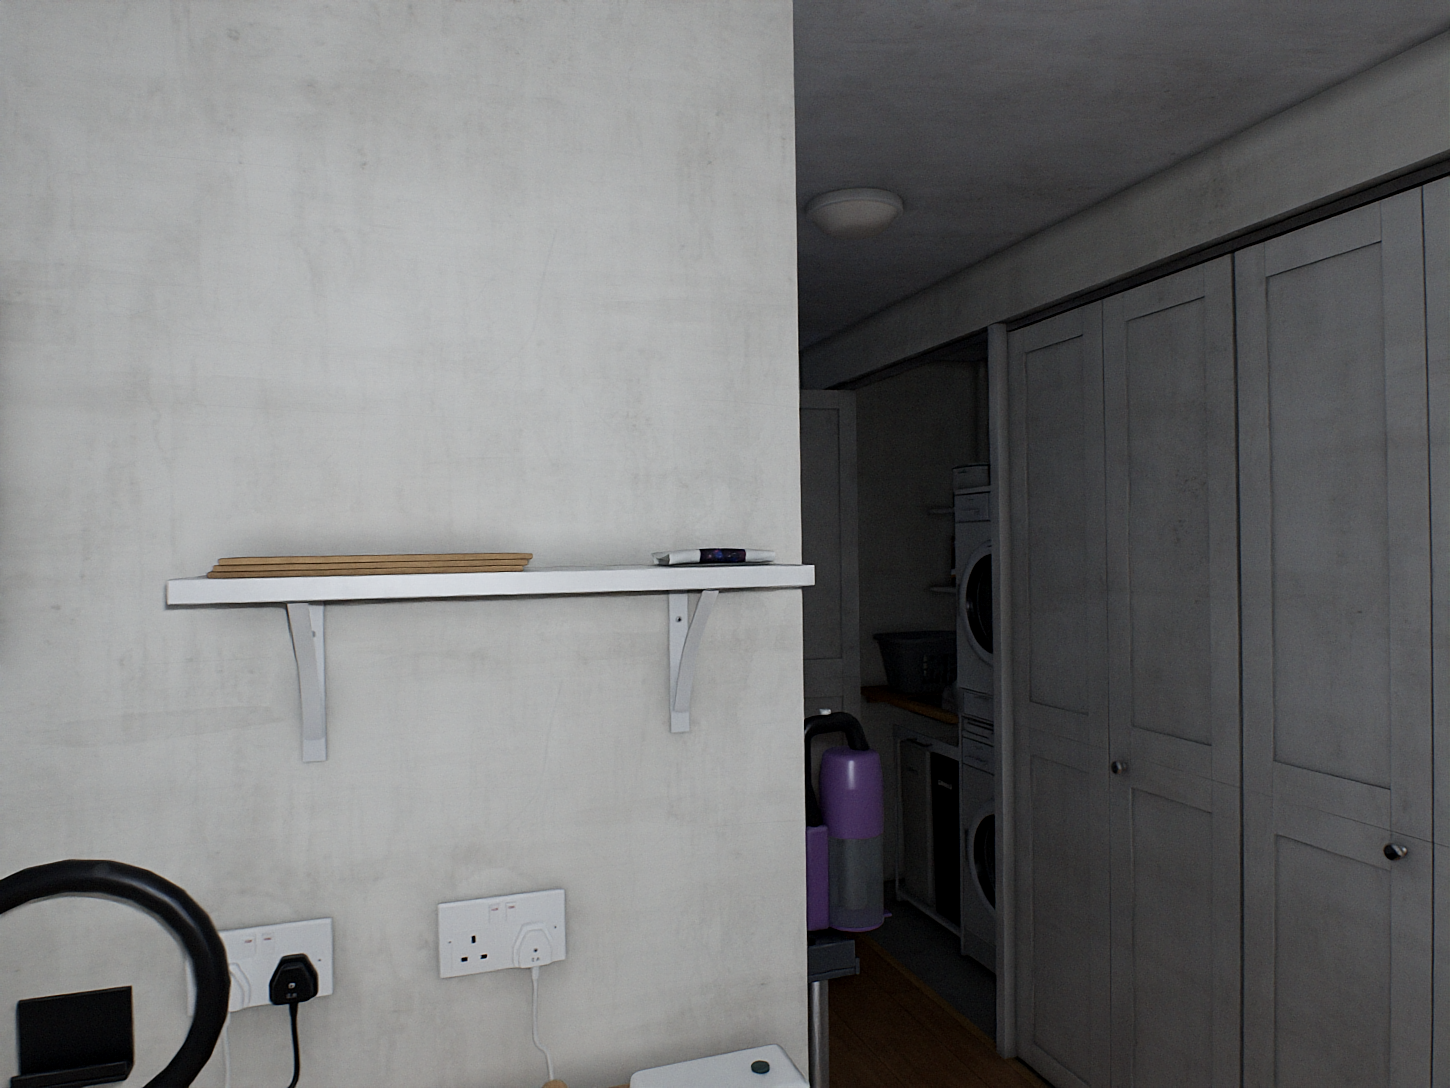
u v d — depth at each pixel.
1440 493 1.595
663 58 1.170
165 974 0.981
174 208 0.989
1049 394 2.603
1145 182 2.188
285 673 1.023
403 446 1.066
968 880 3.436
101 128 0.967
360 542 1.050
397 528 1.063
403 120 1.067
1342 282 1.769
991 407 2.790
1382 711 1.706
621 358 1.150
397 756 1.061
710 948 1.183
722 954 1.188
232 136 1.008
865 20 1.501
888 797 4.272
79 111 0.960
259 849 1.013
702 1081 0.958
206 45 1.000
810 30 1.529
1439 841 1.601
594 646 1.137
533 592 0.916
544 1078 1.113
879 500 4.266
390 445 1.061
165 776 0.984
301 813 1.027
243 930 1.001
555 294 1.124
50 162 0.951
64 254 0.955
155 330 0.983
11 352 0.939
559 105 1.127
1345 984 1.777
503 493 1.102
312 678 0.989
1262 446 1.938
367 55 1.054
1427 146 1.568
